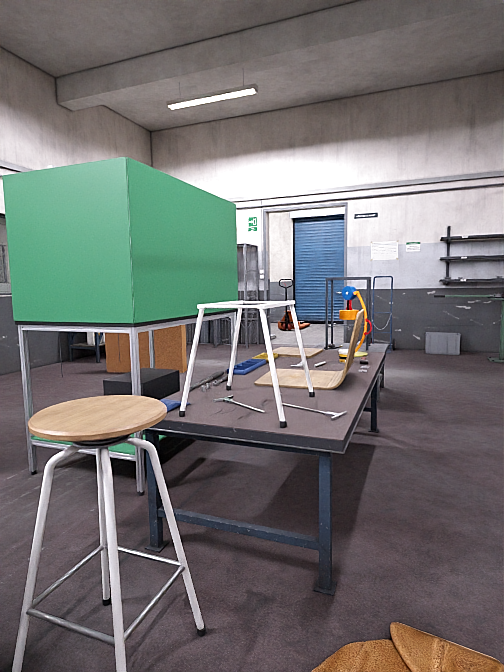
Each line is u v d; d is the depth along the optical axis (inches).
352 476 94.74
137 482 87.38
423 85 255.73
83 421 41.62
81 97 235.86
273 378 59.21
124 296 82.65
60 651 50.22
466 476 93.81
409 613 55.12
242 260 310.60
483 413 138.69
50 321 90.26
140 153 315.37
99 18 188.65
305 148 285.23
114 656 49.41
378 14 177.52
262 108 287.15
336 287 457.07
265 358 109.45
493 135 245.59
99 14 185.90
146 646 50.72
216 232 114.75
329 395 75.97
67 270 87.06
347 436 57.57
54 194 86.09
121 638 39.58
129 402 48.27
